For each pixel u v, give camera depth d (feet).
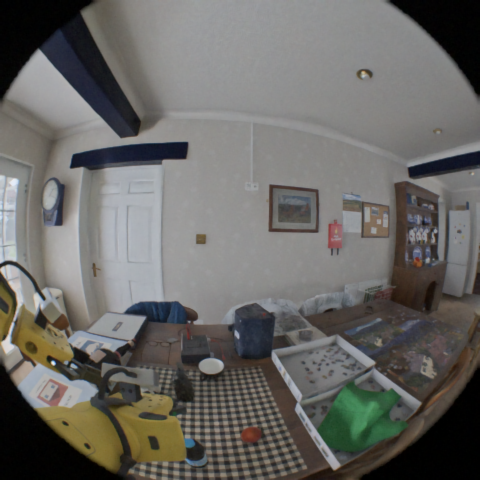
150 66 2.736
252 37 2.194
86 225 5.043
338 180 5.934
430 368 1.159
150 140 4.898
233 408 1.451
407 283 5.603
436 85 1.586
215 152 5.239
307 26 1.717
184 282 5.223
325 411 1.244
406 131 4.207
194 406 1.428
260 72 3.274
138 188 5.479
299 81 3.439
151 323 3.269
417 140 4.428
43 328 0.457
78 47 1.024
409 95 2.525
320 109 4.524
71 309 4.530
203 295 5.323
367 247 6.257
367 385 1.464
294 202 5.633
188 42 2.239
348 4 0.890
